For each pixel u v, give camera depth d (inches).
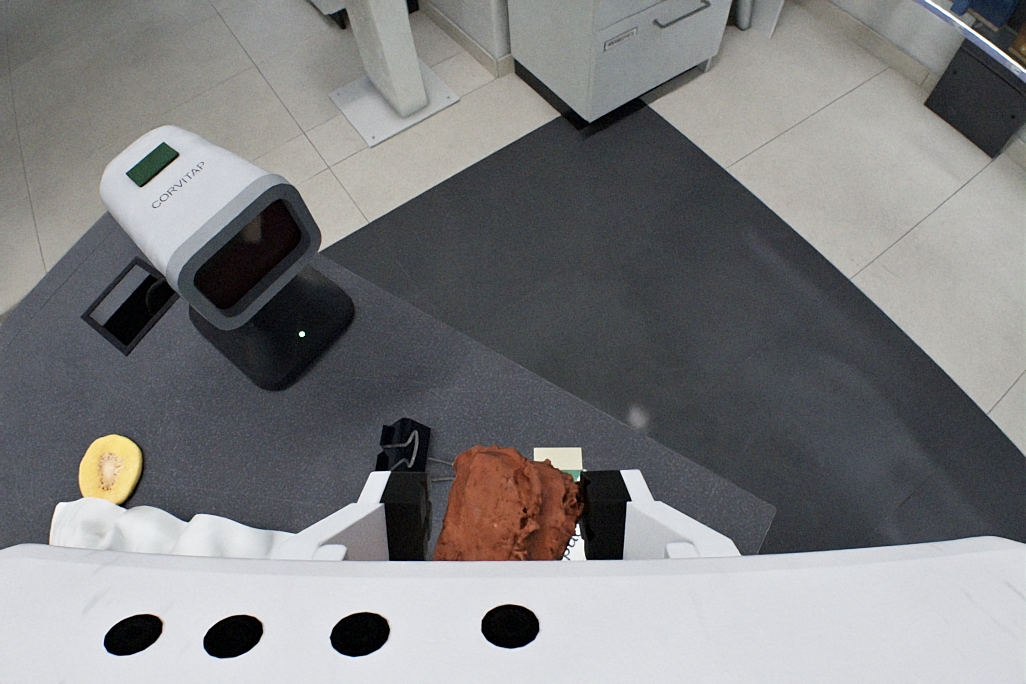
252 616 3.07
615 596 3.25
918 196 63.72
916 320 56.79
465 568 3.54
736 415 54.00
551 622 3.06
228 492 14.13
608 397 55.77
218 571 3.45
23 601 3.04
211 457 14.58
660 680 2.66
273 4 90.20
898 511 48.74
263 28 87.27
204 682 2.62
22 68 91.36
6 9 104.25
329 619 3.08
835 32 77.54
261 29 87.20
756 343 57.09
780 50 76.22
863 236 61.76
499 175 69.29
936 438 51.26
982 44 53.60
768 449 52.32
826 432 52.54
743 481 51.24
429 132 73.42
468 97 75.79
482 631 2.99
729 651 2.81
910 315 57.09
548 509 4.89
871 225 62.34
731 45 77.16
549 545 4.87
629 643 2.90
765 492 50.64
